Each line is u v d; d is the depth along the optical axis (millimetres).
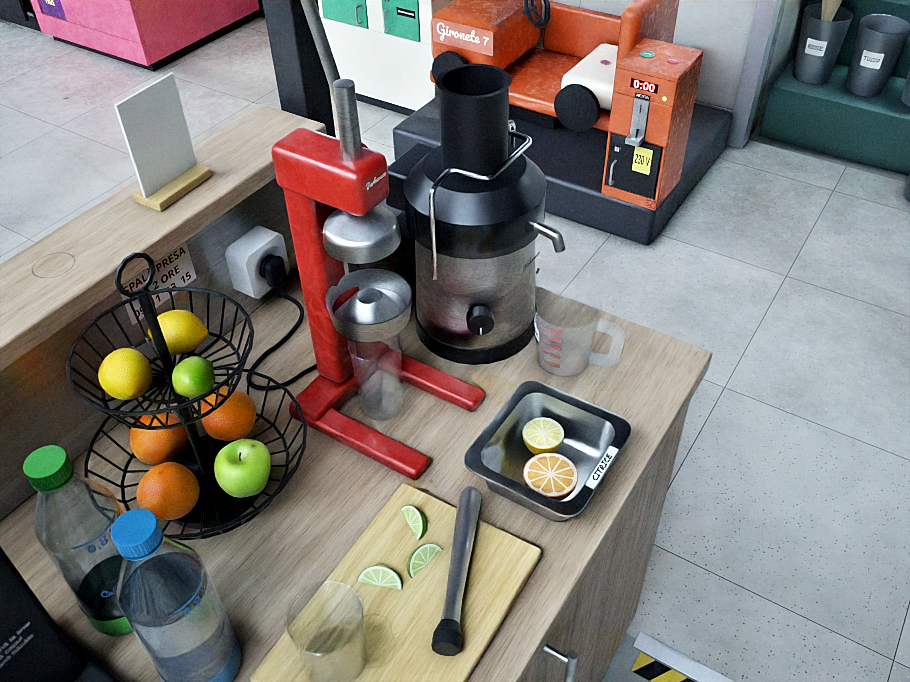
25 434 1045
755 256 2867
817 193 3137
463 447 1132
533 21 3008
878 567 1987
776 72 3451
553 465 1059
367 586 963
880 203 3081
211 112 3707
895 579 1962
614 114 2667
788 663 1821
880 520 2082
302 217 989
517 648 922
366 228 949
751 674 1806
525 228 1155
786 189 3161
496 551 992
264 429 1163
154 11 3874
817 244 2909
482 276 1142
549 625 942
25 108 3783
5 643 768
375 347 1235
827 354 2514
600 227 2971
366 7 3385
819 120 3277
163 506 978
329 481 1096
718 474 2199
